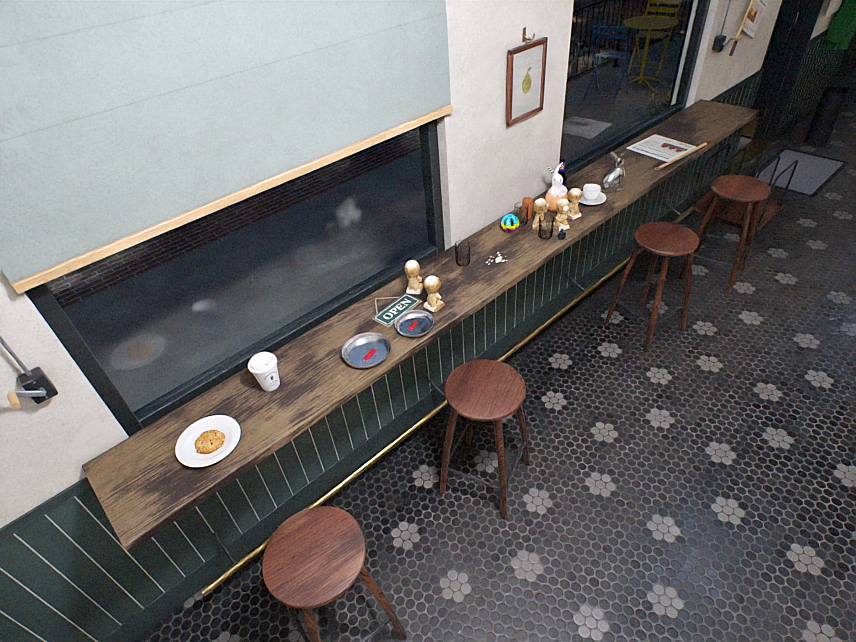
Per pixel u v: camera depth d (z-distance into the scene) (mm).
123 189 1376
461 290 2196
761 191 3202
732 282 3474
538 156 2618
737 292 3534
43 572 1740
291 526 1775
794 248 3857
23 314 1370
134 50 1262
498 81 2191
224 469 1611
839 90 4885
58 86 1194
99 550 1854
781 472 2520
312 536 1745
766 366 3026
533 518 2438
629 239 3831
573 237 2438
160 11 1266
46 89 1181
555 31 2296
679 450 2652
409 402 2792
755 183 3282
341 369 1898
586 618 2104
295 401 1799
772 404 2823
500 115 2292
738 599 2116
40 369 1436
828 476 2487
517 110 2316
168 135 1392
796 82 4869
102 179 1332
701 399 2883
